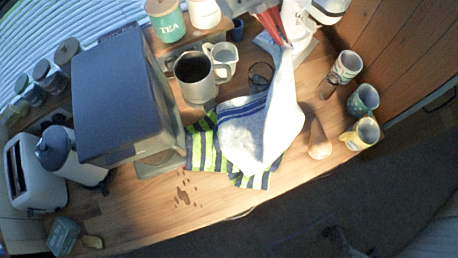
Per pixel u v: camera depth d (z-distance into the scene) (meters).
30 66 0.547
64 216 0.618
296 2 0.543
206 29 0.628
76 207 0.627
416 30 0.394
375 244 1.346
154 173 0.619
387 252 1.316
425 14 0.339
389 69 0.558
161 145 0.426
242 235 1.424
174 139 0.451
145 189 0.643
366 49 0.622
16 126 0.571
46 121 0.631
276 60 0.487
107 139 0.363
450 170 1.445
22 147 0.491
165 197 0.636
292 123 0.495
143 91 0.385
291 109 0.459
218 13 0.595
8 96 0.570
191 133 0.648
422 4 0.332
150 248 1.407
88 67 0.406
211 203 0.629
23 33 0.411
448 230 0.993
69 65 0.497
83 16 0.505
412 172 1.477
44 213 0.582
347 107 0.680
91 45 0.635
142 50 0.411
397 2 0.409
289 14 0.592
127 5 0.553
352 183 1.487
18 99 0.600
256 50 0.758
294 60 0.733
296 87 0.717
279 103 0.438
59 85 0.552
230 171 0.624
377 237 1.360
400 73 0.519
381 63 0.582
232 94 0.716
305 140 0.669
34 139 0.552
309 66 0.737
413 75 0.471
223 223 1.450
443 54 0.338
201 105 0.674
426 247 1.065
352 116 0.681
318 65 0.738
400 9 0.412
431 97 0.432
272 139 0.509
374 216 1.408
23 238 0.475
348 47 0.706
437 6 0.288
